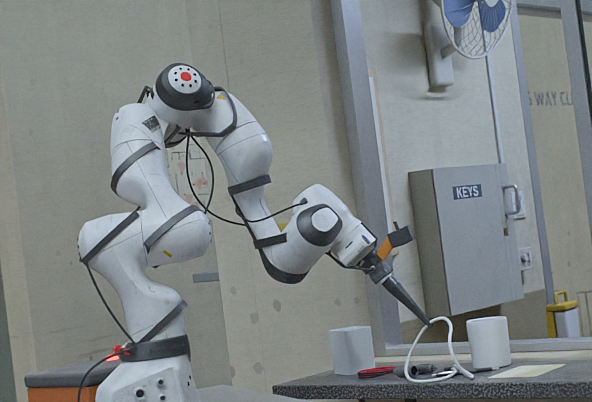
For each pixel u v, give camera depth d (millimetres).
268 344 3105
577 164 8138
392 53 3691
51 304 4805
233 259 3166
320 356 2994
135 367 2313
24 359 4766
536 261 4188
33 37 4881
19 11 4844
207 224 2367
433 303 3652
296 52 2982
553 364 2508
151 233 2330
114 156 2436
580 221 8083
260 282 3109
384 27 3674
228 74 3135
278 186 3048
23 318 4753
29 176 4793
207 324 5426
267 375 3114
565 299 4078
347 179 2977
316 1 2963
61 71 4968
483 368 2517
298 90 2986
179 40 5489
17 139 4770
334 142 2955
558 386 2268
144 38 5330
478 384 2382
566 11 2638
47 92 4904
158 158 2428
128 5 5281
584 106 2625
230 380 5496
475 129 3991
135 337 2337
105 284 5019
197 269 5417
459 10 3675
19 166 4763
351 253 2477
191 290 5376
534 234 4198
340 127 2979
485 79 4071
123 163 2402
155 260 2351
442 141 3840
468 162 3938
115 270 2331
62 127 4941
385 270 2508
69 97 4985
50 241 4835
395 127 3660
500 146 4074
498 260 3838
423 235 3659
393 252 3565
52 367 4777
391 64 3680
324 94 2946
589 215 2634
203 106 2498
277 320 3079
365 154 2982
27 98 4827
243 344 3162
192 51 3215
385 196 3565
